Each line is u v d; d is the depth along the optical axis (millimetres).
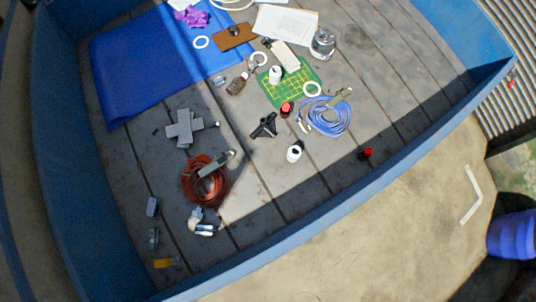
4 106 498
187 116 1004
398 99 1084
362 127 1040
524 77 1191
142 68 1094
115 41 1114
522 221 1200
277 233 830
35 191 551
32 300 268
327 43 1007
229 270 551
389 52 1157
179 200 942
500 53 878
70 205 605
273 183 969
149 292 767
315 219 607
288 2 1225
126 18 1194
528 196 1320
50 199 519
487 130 1797
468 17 963
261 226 924
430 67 1147
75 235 558
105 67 1040
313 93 1076
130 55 1116
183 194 949
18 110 580
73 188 664
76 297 491
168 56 1114
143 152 989
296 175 980
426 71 1138
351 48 1151
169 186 955
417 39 1196
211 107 1048
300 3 1225
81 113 950
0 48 414
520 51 1129
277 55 1088
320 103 1064
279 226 926
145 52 1120
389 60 1143
